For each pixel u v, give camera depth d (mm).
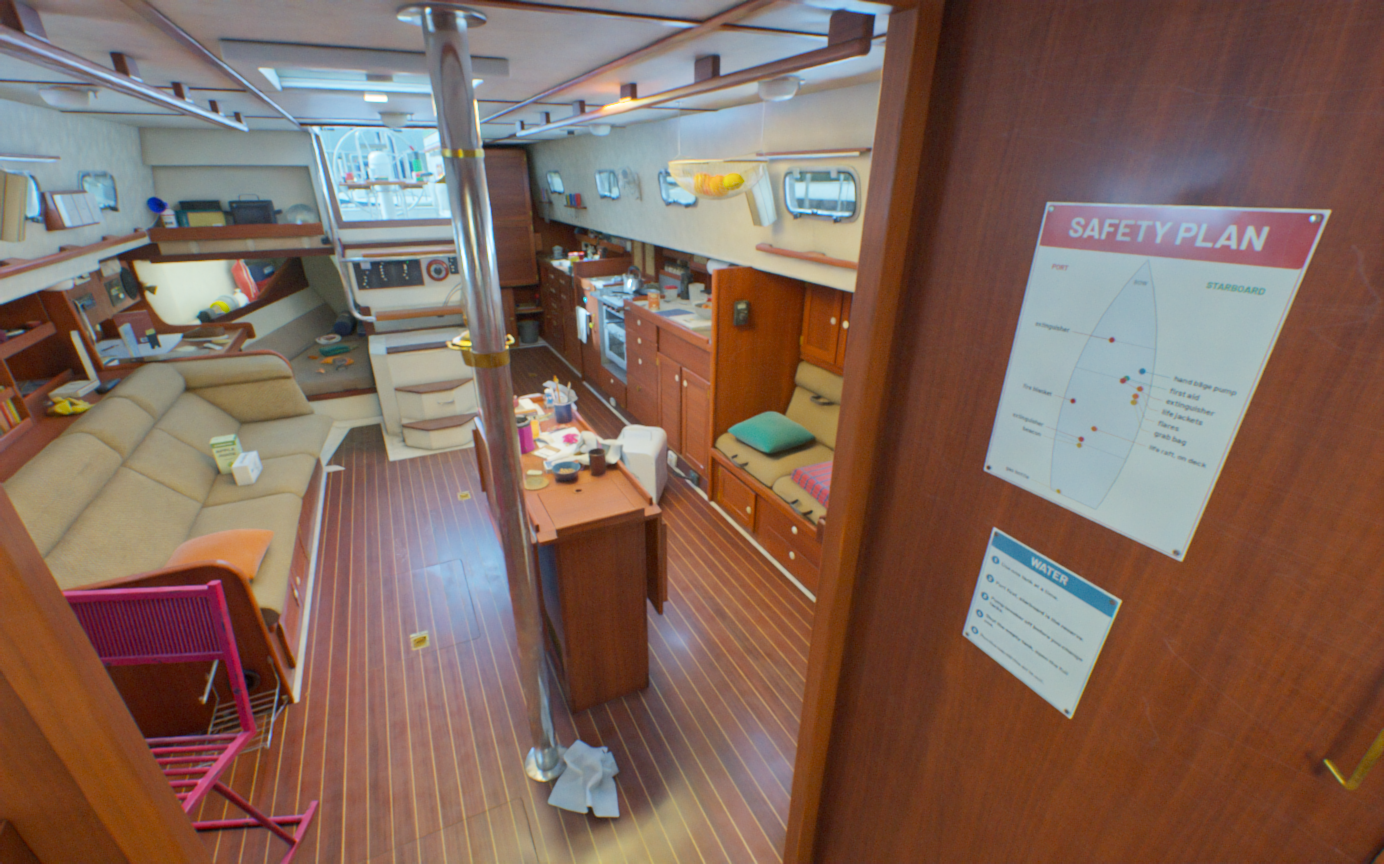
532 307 6435
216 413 3193
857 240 2180
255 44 1247
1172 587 552
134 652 1392
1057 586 654
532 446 2248
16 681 496
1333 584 451
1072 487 618
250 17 1062
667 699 2105
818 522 1140
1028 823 752
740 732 1980
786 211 2495
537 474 2060
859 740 1054
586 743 1944
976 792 823
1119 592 596
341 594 2638
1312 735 479
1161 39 483
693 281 4168
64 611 517
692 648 2330
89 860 595
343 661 2275
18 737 524
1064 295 589
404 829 1691
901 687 924
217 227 3768
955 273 698
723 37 1236
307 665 2257
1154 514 553
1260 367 465
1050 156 577
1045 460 639
